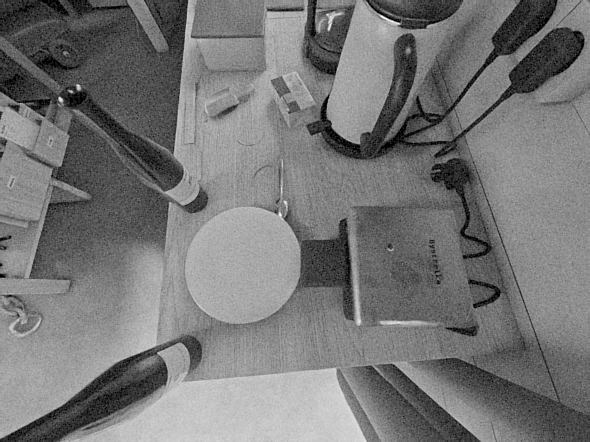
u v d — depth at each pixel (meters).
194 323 0.342
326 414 1.054
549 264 0.293
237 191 0.407
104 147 1.493
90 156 1.472
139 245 1.295
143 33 1.812
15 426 1.043
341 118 0.371
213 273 0.358
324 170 0.420
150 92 1.631
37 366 1.115
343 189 0.408
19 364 1.118
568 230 0.270
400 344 0.333
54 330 1.163
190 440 1.026
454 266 0.280
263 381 1.094
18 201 0.951
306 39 0.486
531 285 0.317
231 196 0.404
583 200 0.254
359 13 0.254
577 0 0.215
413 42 0.231
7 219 0.954
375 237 0.291
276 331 0.338
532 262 0.314
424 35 0.238
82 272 1.251
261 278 0.358
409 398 0.514
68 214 1.353
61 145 1.113
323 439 1.026
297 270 0.346
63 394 1.080
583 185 0.253
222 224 0.374
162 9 1.639
